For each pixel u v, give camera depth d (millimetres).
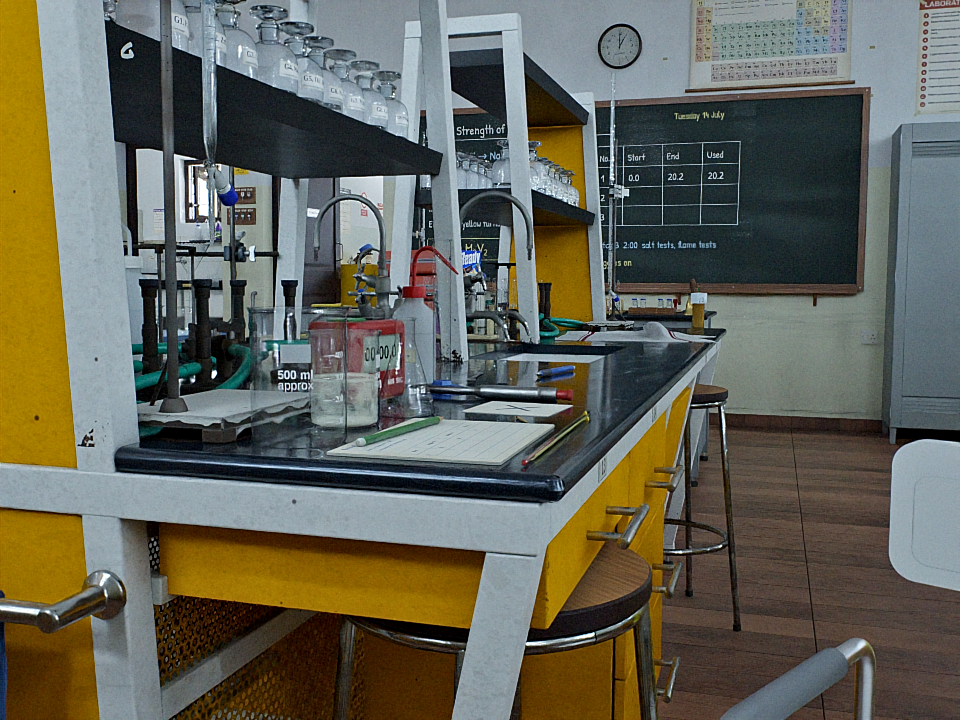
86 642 855
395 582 805
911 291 5655
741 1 6250
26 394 855
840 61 6094
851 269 6169
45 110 826
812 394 6309
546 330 2749
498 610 729
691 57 6364
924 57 5964
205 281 1202
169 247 860
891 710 2151
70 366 829
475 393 1185
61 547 856
